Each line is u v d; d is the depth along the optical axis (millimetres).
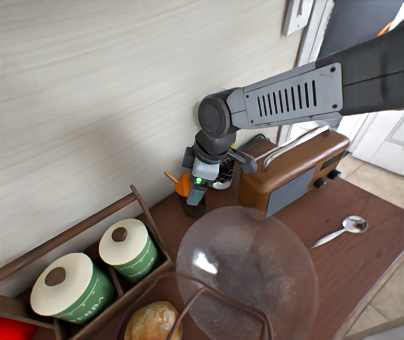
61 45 327
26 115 346
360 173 1653
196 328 426
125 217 600
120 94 409
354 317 1108
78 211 496
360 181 1607
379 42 189
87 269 397
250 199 499
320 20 634
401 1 1617
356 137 1710
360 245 496
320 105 230
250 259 496
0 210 402
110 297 458
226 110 319
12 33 297
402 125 1451
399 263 1244
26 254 321
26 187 403
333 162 526
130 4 350
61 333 418
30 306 394
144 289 469
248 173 471
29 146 371
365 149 1665
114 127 436
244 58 550
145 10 366
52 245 329
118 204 362
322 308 428
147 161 536
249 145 755
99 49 355
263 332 337
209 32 454
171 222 583
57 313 371
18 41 303
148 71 418
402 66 180
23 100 335
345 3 1824
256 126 297
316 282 456
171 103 487
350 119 1676
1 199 392
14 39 300
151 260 462
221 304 446
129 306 459
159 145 532
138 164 524
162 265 465
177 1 389
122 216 591
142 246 413
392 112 1440
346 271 465
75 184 454
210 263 499
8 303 355
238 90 300
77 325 452
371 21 1761
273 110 268
